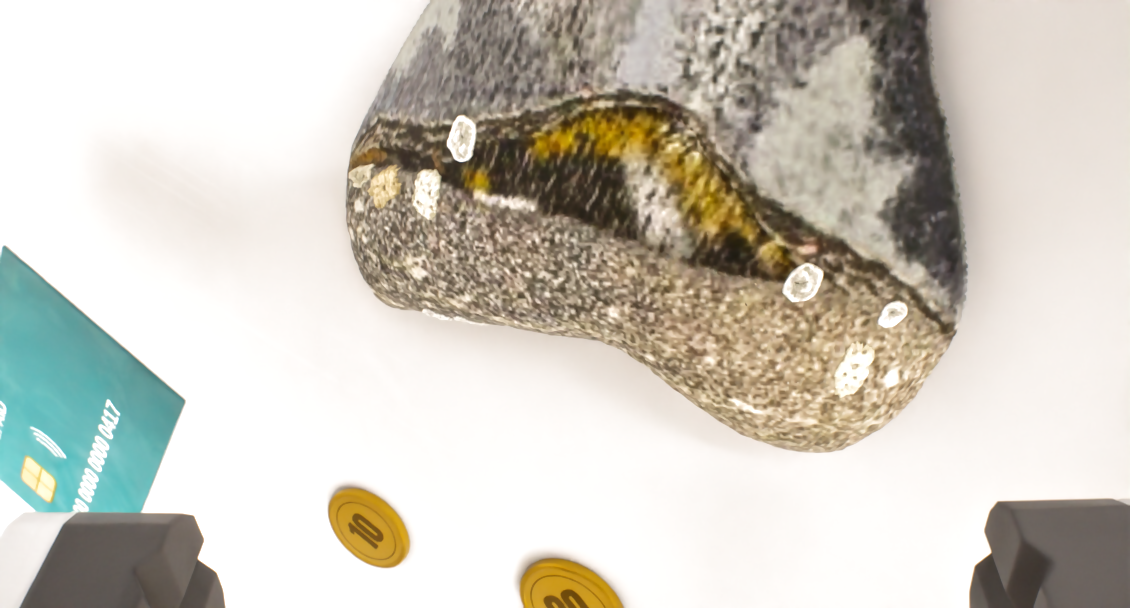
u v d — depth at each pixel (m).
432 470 0.208
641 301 0.133
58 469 0.275
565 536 0.199
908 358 0.135
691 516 0.182
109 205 0.215
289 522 0.239
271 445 0.228
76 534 0.090
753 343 0.132
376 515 0.220
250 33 0.176
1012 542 0.086
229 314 0.214
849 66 0.123
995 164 0.131
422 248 0.149
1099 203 0.128
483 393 0.191
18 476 0.287
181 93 0.190
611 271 0.133
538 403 0.186
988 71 0.126
